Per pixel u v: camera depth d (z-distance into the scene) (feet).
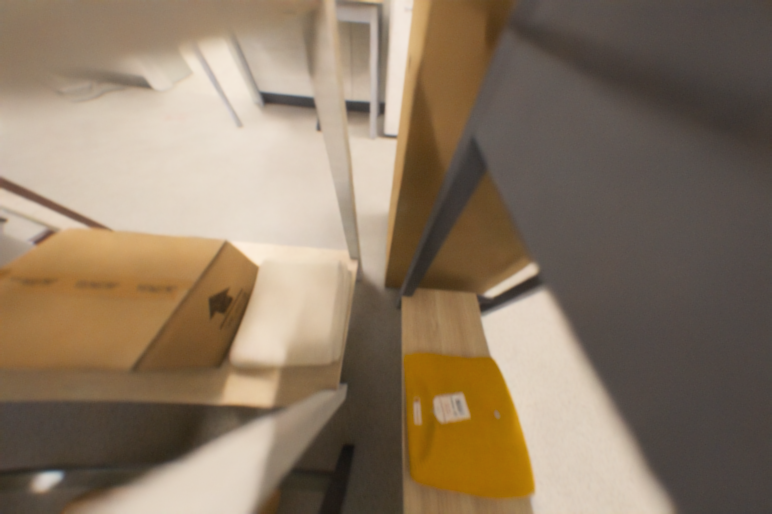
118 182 3.974
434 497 1.361
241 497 0.443
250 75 5.851
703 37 0.200
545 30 0.392
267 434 0.601
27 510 1.711
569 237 0.295
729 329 0.169
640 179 0.226
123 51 0.212
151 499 0.333
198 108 6.125
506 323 2.663
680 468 0.191
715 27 0.195
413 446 1.416
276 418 0.760
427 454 1.395
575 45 0.324
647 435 0.209
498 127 0.511
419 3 0.990
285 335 1.550
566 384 2.299
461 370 1.703
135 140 4.877
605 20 0.286
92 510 1.594
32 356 1.103
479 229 1.580
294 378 1.620
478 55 0.736
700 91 0.196
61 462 1.842
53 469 1.468
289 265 1.867
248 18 0.372
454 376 1.672
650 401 0.207
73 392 1.551
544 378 2.318
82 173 4.066
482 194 1.273
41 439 1.922
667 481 0.198
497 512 1.345
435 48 0.727
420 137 0.991
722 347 0.172
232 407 2.045
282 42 5.428
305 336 1.561
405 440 1.504
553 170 0.333
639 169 0.227
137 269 1.406
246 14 0.367
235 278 1.708
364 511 1.704
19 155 4.263
